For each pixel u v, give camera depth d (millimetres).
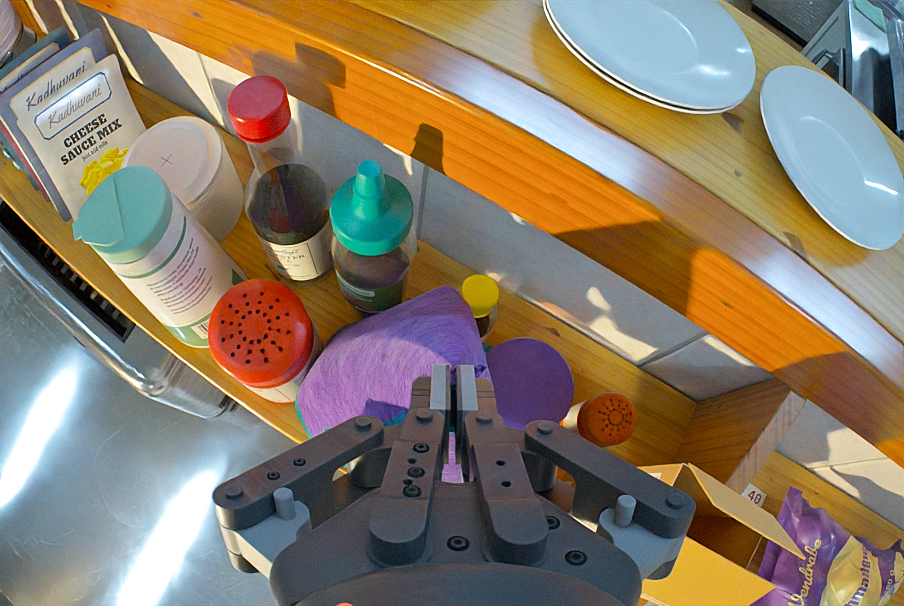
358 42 236
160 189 256
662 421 428
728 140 251
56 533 534
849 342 224
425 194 383
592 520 142
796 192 248
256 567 117
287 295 318
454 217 389
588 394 427
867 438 275
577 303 406
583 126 237
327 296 423
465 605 68
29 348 607
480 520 122
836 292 232
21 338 608
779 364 270
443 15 250
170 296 303
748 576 189
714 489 206
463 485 137
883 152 259
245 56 279
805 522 373
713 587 196
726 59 253
